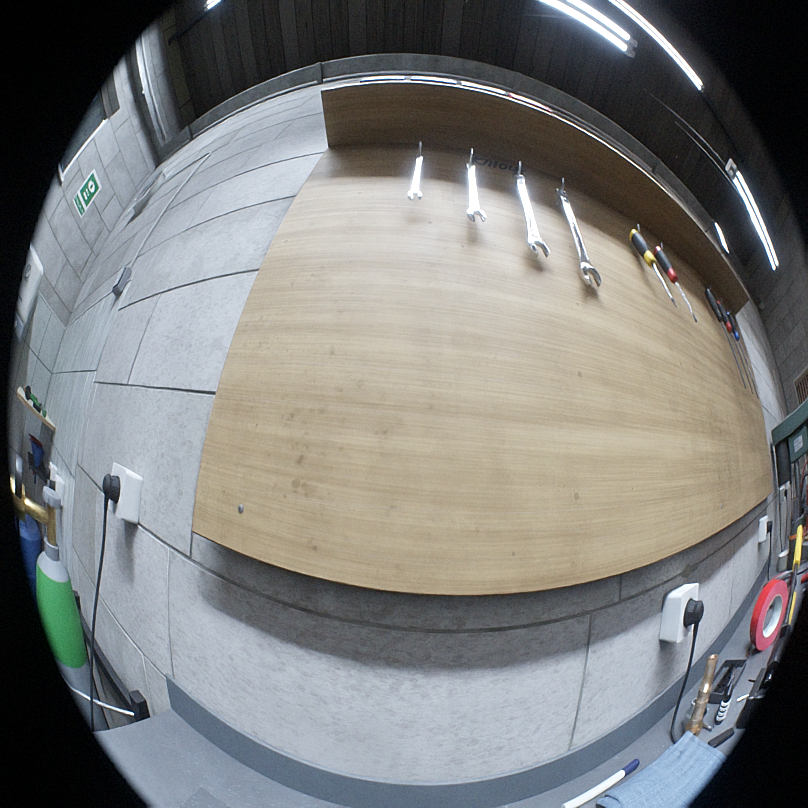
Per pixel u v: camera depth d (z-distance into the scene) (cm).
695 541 22.9
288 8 55.8
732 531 25.7
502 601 25.2
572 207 43.3
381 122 43.0
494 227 37.5
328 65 83.7
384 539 23.5
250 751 15.2
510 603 25.1
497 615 24.7
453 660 23.2
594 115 86.8
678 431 28.4
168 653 18.3
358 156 44.5
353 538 23.4
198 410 30.0
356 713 20.5
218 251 40.5
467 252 35.0
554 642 23.6
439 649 23.6
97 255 57.6
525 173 45.9
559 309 33.0
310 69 83.3
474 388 28.5
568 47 76.1
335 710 20.4
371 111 40.5
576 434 27.4
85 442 25.1
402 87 35.9
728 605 19.8
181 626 20.4
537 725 19.9
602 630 23.6
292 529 23.2
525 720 20.3
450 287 32.7
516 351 30.2
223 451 24.9
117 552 20.8
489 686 22.1
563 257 36.8
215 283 37.6
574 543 23.7
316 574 22.1
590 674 21.7
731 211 82.9
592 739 17.3
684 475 26.2
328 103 37.6
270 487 24.2
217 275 38.2
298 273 32.9
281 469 24.9
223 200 47.7
